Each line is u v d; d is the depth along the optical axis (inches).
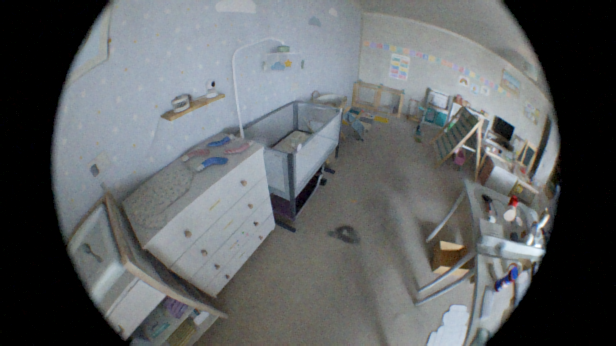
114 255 10.52
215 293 35.28
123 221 19.86
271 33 48.13
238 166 33.80
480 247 20.05
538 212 39.79
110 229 13.96
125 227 18.89
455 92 120.66
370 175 83.64
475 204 29.11
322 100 94.51
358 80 167.36
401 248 51.68
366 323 32.57
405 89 148.25
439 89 129.08
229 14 32.04
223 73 39.74
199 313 26.65
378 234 57.28
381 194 73.30
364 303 37.85
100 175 17.24
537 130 61.52
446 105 131.97
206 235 30.11
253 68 48.34
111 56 12.46
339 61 107.18
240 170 35.12
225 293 38.94
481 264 17.13
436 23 87.47
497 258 16.33
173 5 18.39
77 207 10.74
